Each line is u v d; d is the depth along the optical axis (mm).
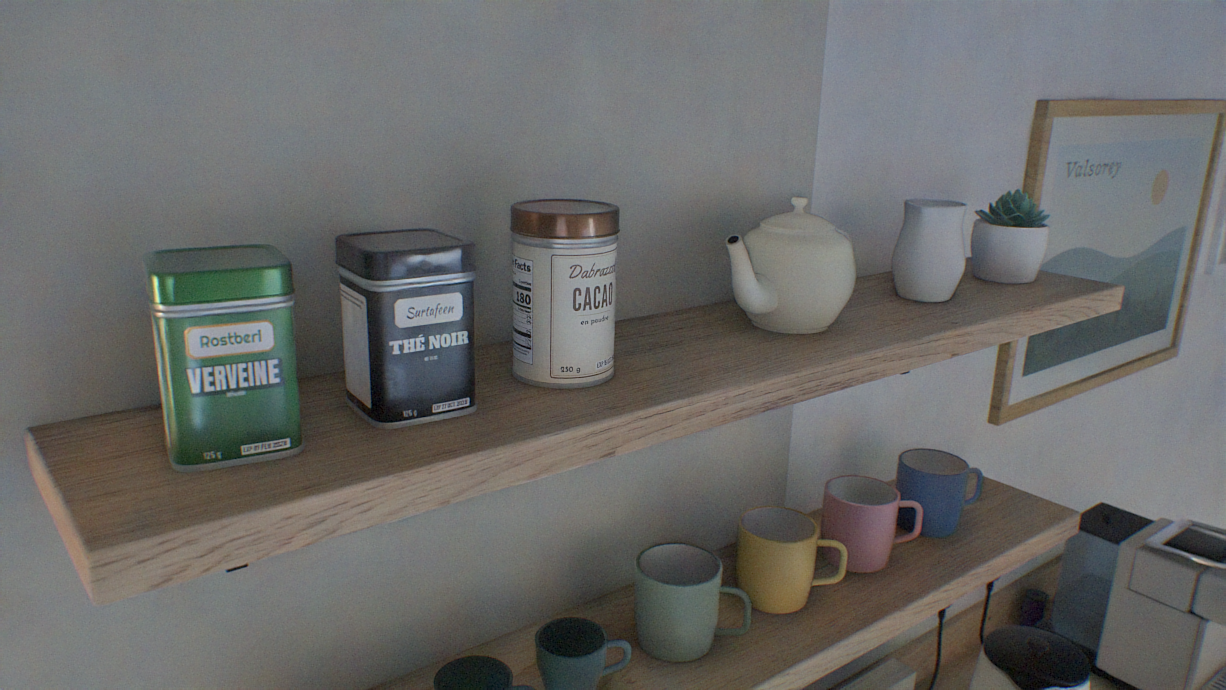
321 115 665
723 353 788
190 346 518
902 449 1254
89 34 567
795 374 749
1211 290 1808
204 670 713
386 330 589
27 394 593
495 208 772
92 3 564
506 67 747
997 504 1187
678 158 883
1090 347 1513
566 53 778
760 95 929
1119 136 1399
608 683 824
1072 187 1347
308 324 697
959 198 1192
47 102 562
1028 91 1231
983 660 1134
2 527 603
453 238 629
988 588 1450
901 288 993
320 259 690
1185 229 1634
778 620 925
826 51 973
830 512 1014
